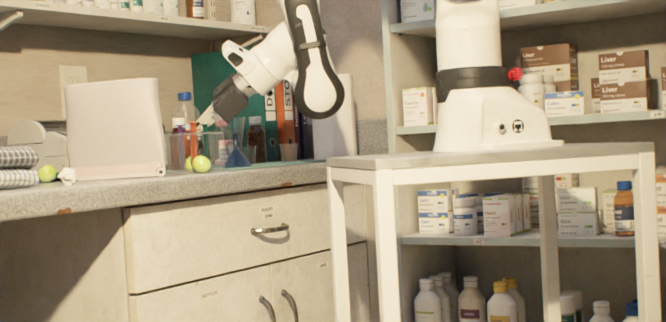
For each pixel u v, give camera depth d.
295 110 2.581
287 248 1.983
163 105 2.573
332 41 2.701
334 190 1.801
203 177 1.729
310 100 1.839
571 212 2.078
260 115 2.467
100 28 2.330
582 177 2.303
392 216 1.430
